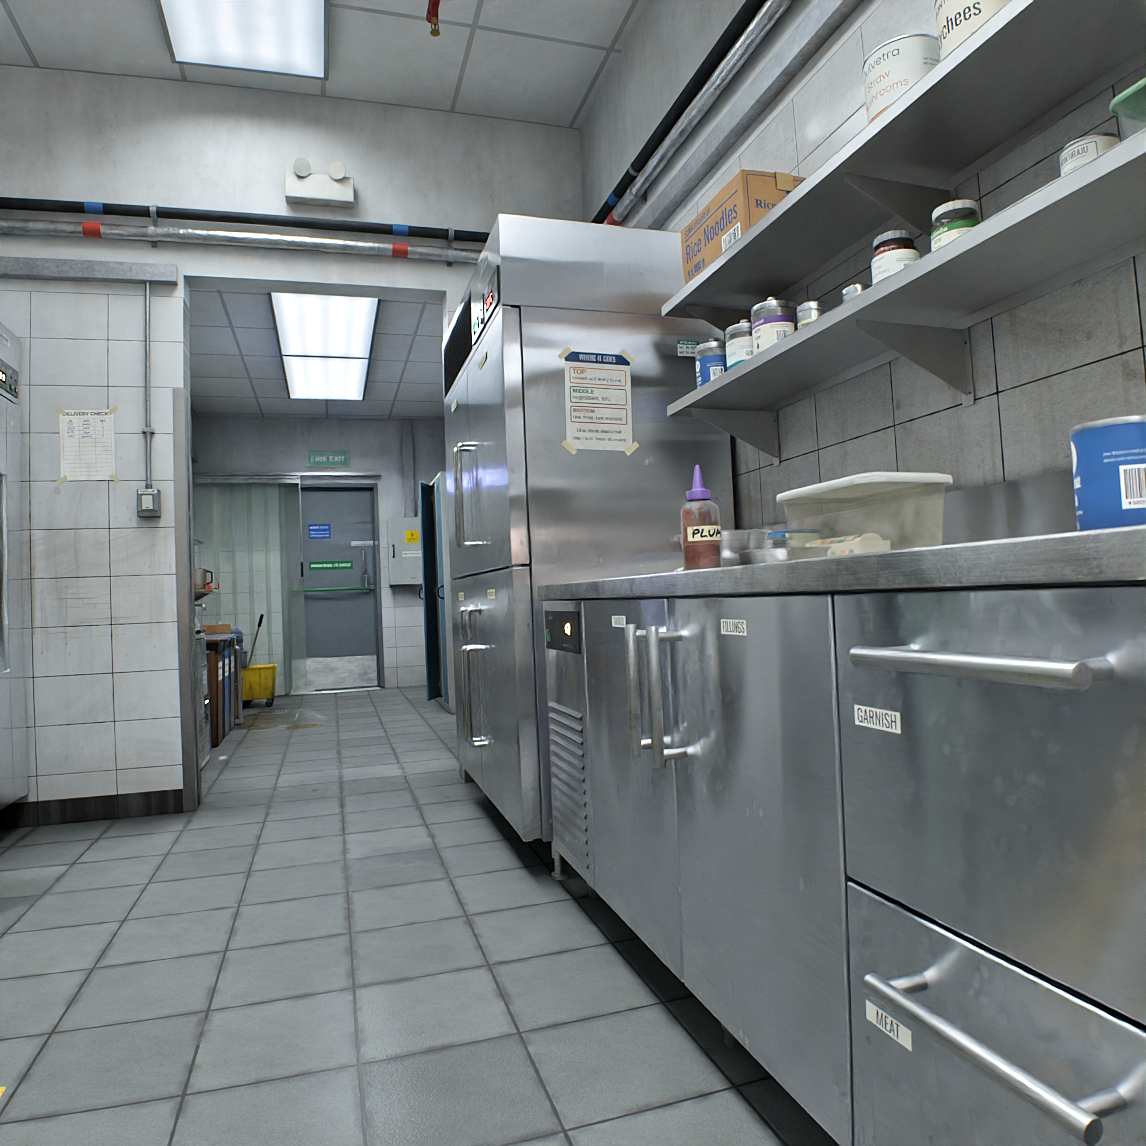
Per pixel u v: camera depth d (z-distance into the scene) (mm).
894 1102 826
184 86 3310
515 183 3746
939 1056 761
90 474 3134
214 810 3190
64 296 3134
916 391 1709
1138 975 560
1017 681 600
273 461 7453
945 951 754
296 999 1608
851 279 1906
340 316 4796
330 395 6604
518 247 2282
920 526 1681
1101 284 1273
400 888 2243
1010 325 1458
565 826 2034
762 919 1092
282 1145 1150
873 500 1862
